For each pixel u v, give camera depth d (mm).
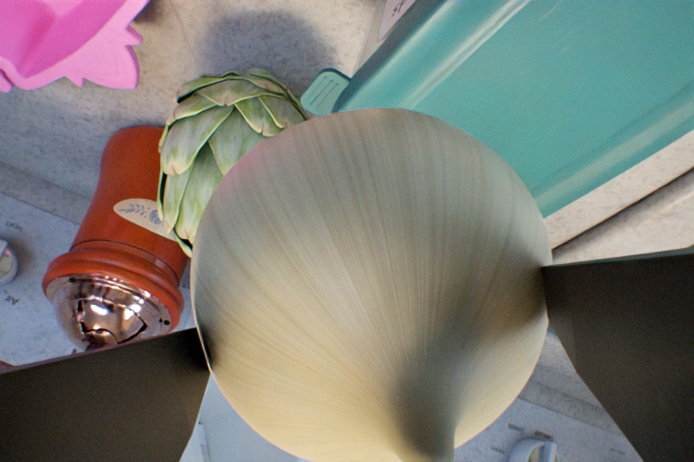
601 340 81
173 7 332
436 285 90
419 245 90
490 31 215
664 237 422
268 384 98
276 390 98
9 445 62
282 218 95
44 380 69
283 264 92
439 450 79
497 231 96
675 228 412
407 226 91
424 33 218
